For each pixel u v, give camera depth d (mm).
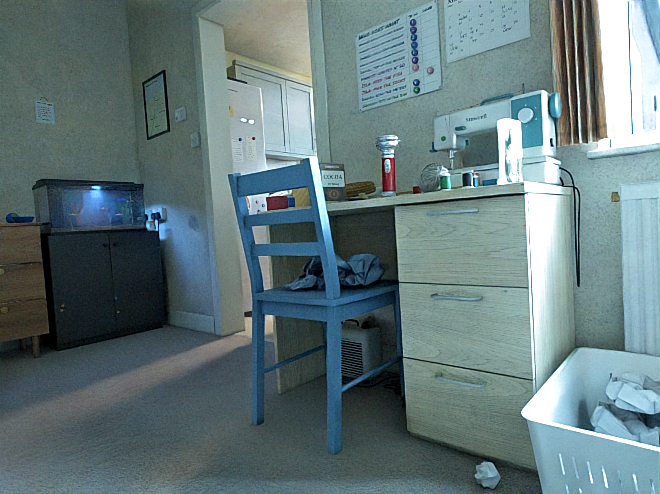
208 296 2828
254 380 1448
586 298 1363
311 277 1418
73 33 3014
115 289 2836
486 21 1499
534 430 852
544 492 869
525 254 1027
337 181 1529
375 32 1804
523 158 1270
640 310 1195
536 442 855
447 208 1151
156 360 2285
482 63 1525
